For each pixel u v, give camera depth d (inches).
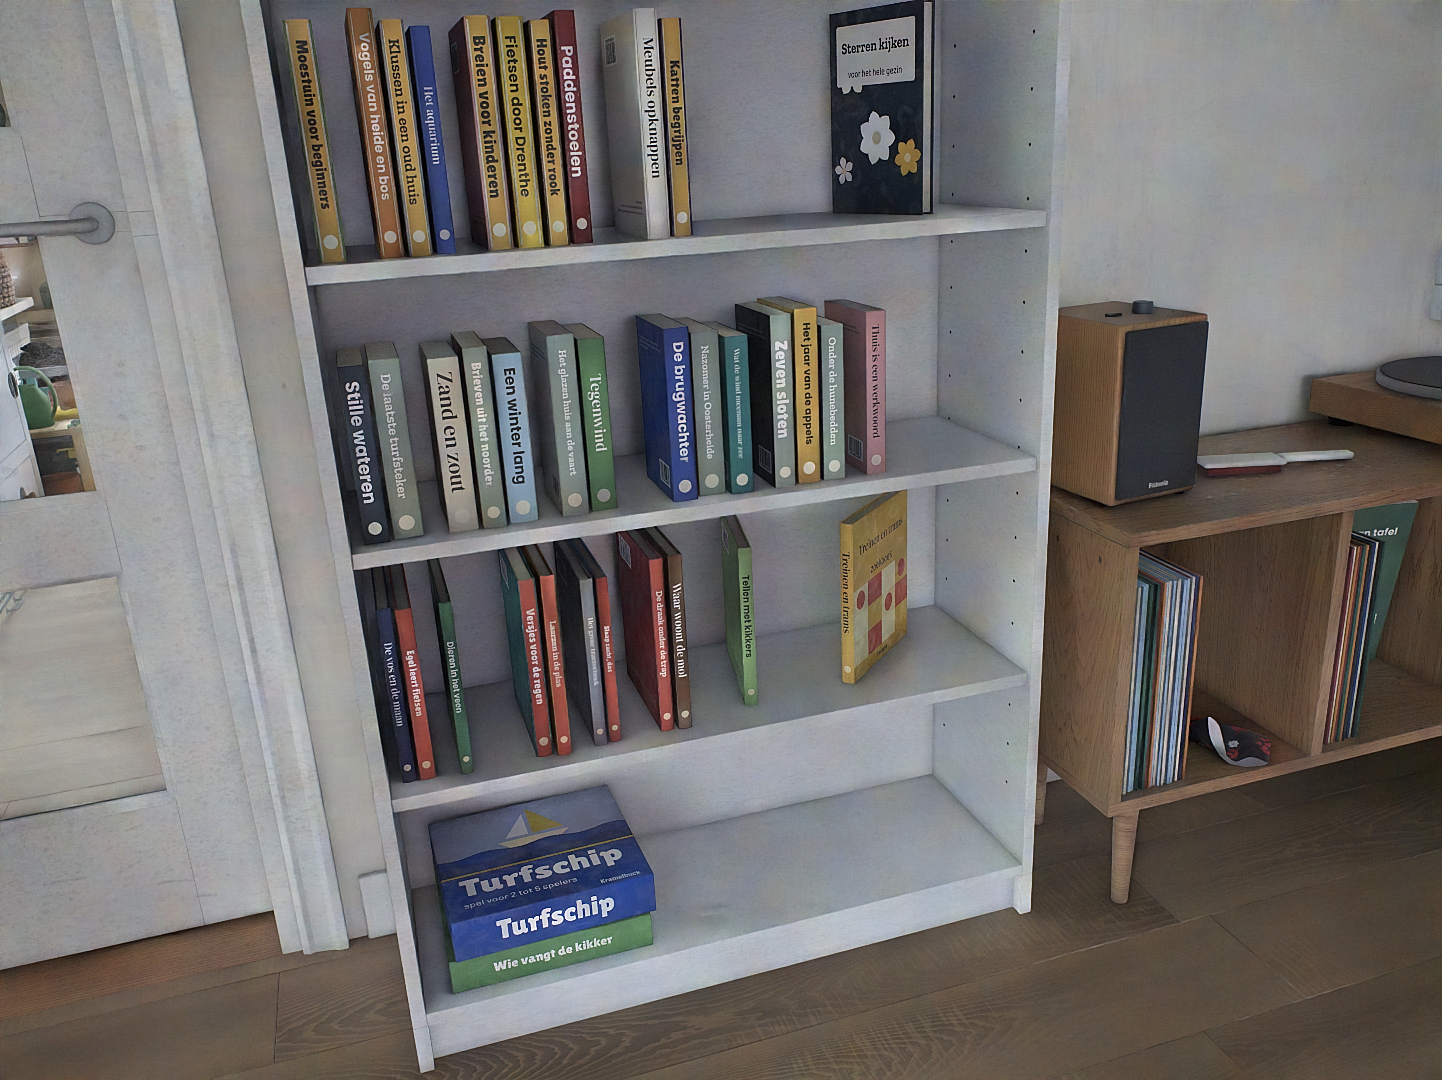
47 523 61.28
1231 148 71.67
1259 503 61.59
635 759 57.51
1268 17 69.75
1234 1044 57.99
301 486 60.58
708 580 67.91
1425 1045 57.30
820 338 55.14
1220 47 69.36
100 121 56.60
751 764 72.67
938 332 67.55
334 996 64.62
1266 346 77.00
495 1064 59.20
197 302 55.97
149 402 61.04
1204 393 76.59
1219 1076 56.11
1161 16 67.58
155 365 60.59
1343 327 78.51
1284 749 67.94
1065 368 62.85
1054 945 65.66
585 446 53.66
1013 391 60.71
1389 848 72.65
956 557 69.49
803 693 62.43
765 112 60.77
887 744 75.45
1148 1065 56.99
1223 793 79.48
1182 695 63.54
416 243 48.16
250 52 43.15
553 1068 58.75
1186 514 60.48
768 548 68.49
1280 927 66.14
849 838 70.62
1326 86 72.43
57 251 57.68
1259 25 69.72
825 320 56.39
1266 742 67.78
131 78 52.42
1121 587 59.33
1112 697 61.50
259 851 70.38
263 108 43.83
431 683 64.54
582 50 57.09
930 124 55.72
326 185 46.64
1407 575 75.14
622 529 53.65
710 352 53.78
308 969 66.89
